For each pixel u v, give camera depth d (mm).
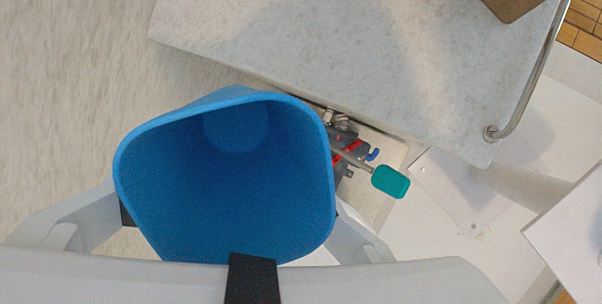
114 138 305
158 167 79
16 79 170
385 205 1027
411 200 993
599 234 308
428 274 70
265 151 151
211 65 448
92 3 204
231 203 116
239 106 149
